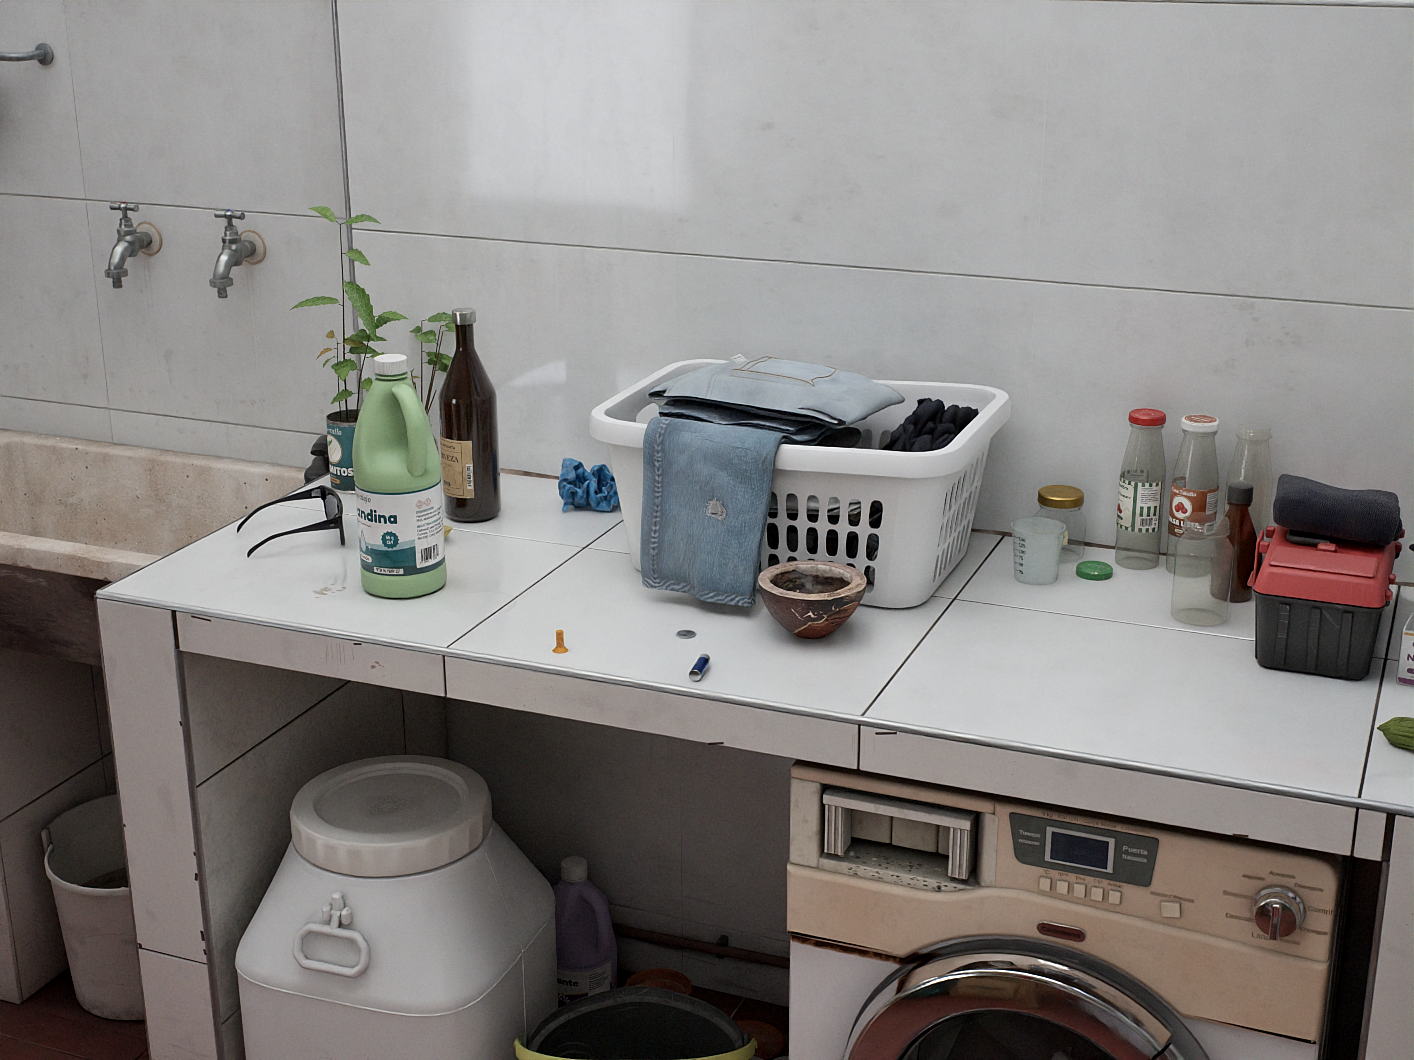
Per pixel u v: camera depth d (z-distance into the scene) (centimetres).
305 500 279.6
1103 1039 205.5
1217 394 246.5
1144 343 248.1
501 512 273.9
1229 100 234.8
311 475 296.5
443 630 231.9
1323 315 238.4
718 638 229.1
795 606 222.8
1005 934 211.2
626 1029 263.8
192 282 312.3
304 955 246.5
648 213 269.5
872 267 259.2
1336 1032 267.8
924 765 206.0
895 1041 216.4
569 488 273.1
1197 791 194.8
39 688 316.2
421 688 229.1
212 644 239.7
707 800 296.4
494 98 273.2
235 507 317.1
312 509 275.9
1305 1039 201.0
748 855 296.7
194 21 296.7
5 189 321.3
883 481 229.6
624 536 264.0
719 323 270.5
